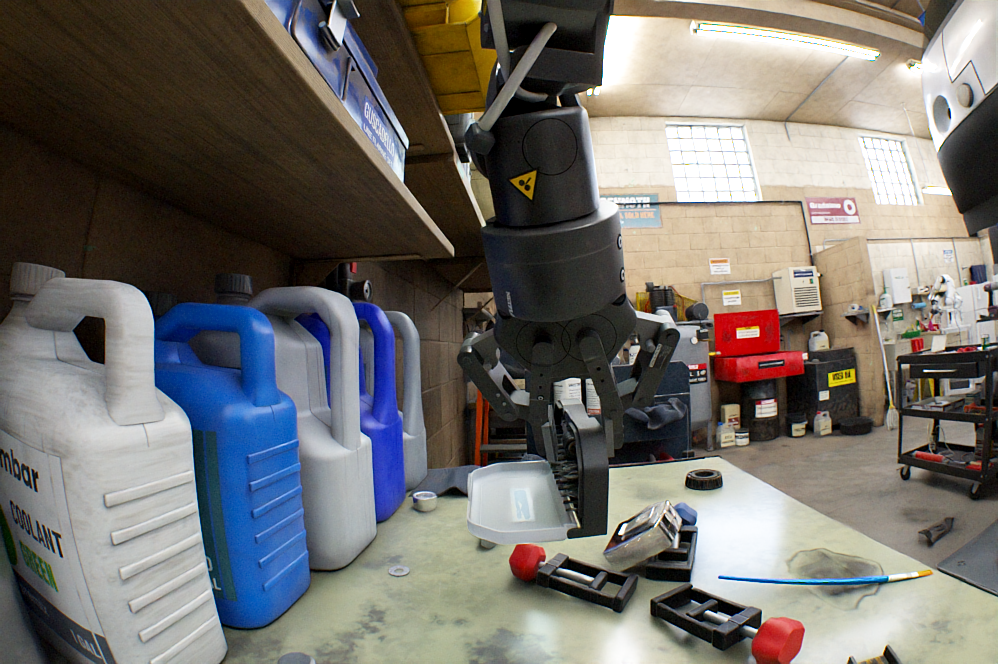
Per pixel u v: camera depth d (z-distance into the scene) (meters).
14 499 0.102
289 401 0.313
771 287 4.444
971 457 1.433
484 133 0.180
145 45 0.163
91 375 0.160
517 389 0.270
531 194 0.187
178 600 0.147
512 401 0.253
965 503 1.184
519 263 0.192
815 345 4.078
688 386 0.994
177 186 0.352
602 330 0.225
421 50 0.509
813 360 3.721
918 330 4.018
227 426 0.238
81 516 0.111
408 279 1.441
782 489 2.338
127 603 0.112
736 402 4.222
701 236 4.633
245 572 0.217
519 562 0.315
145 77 0.189
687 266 4.577
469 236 1.300
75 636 0.086
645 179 4.821
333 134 0.296
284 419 0.295
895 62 3.193
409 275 1.455
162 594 0.137
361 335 0.638
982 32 0.563
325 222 0.505
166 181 0.337
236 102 0.237
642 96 4.547
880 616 0.152
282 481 0.278
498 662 0.206
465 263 1.584
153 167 0.304
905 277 4.143
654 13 2.739
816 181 4.654
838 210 4.550
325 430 0.385
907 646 0.108
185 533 0.173
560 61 0.174
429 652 0.215
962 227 4.310
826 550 0.271
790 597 0.222
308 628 0.225
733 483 0.510
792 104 4.421
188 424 0.202
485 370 0.242
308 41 0.242
